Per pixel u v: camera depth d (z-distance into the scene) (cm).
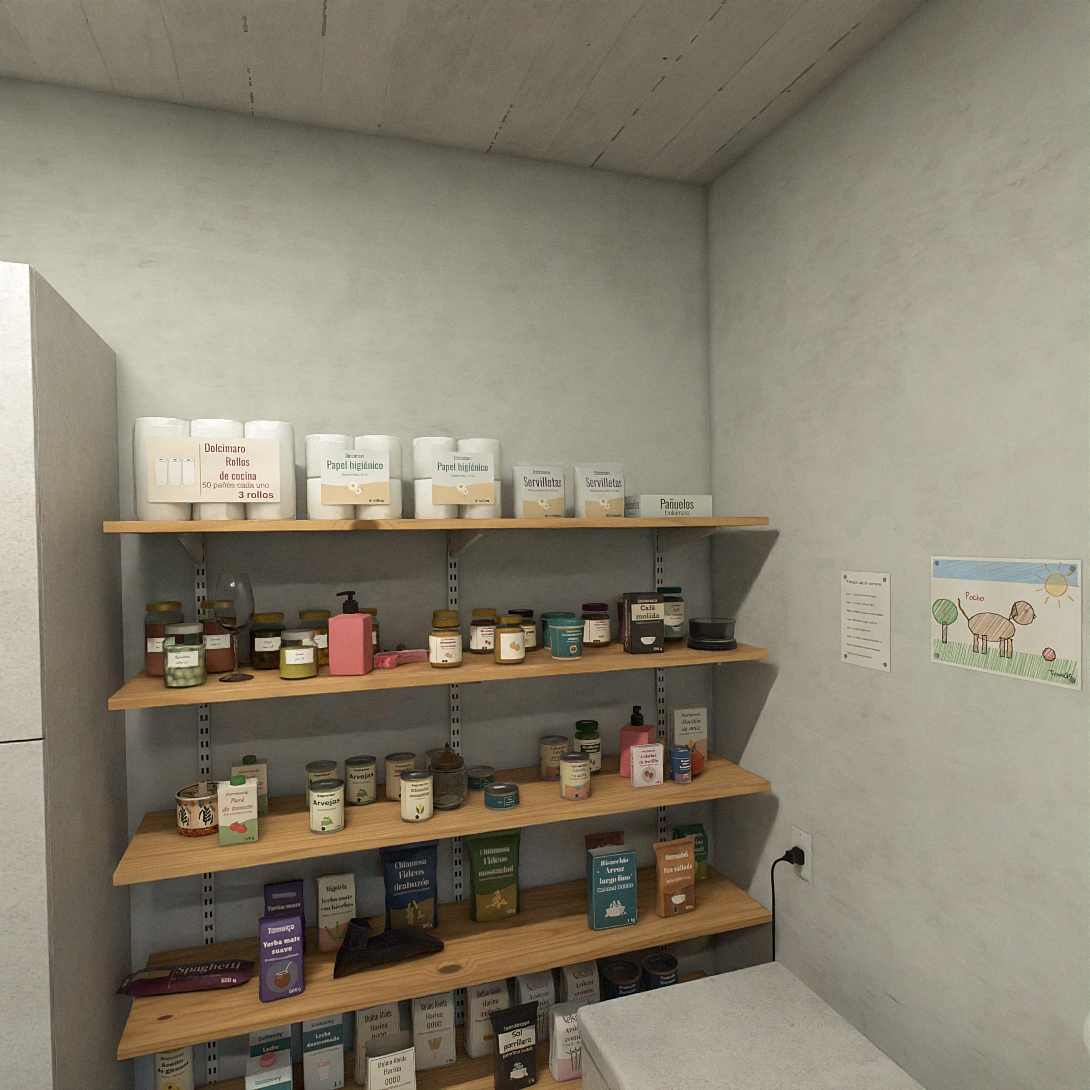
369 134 191.2
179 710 179.0
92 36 152.6
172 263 177.0
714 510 223.0
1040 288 125.2
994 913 135.9
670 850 192.4
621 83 171.2
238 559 182.7
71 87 169.8
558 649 179.2
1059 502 122.8
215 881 182.1
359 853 193.1
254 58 160.4
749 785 188.9
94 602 150.2
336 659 162.5
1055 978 125.1
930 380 147.0
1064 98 120.7
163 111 175.9
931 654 147.9
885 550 159.1
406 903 183.6
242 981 162.9
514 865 192.3
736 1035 149.8
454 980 165.0
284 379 185.5
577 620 182.6
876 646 161.8
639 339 216.6
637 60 162.9
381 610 194.0
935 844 148.1
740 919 188.8
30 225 167.6
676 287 220.2
